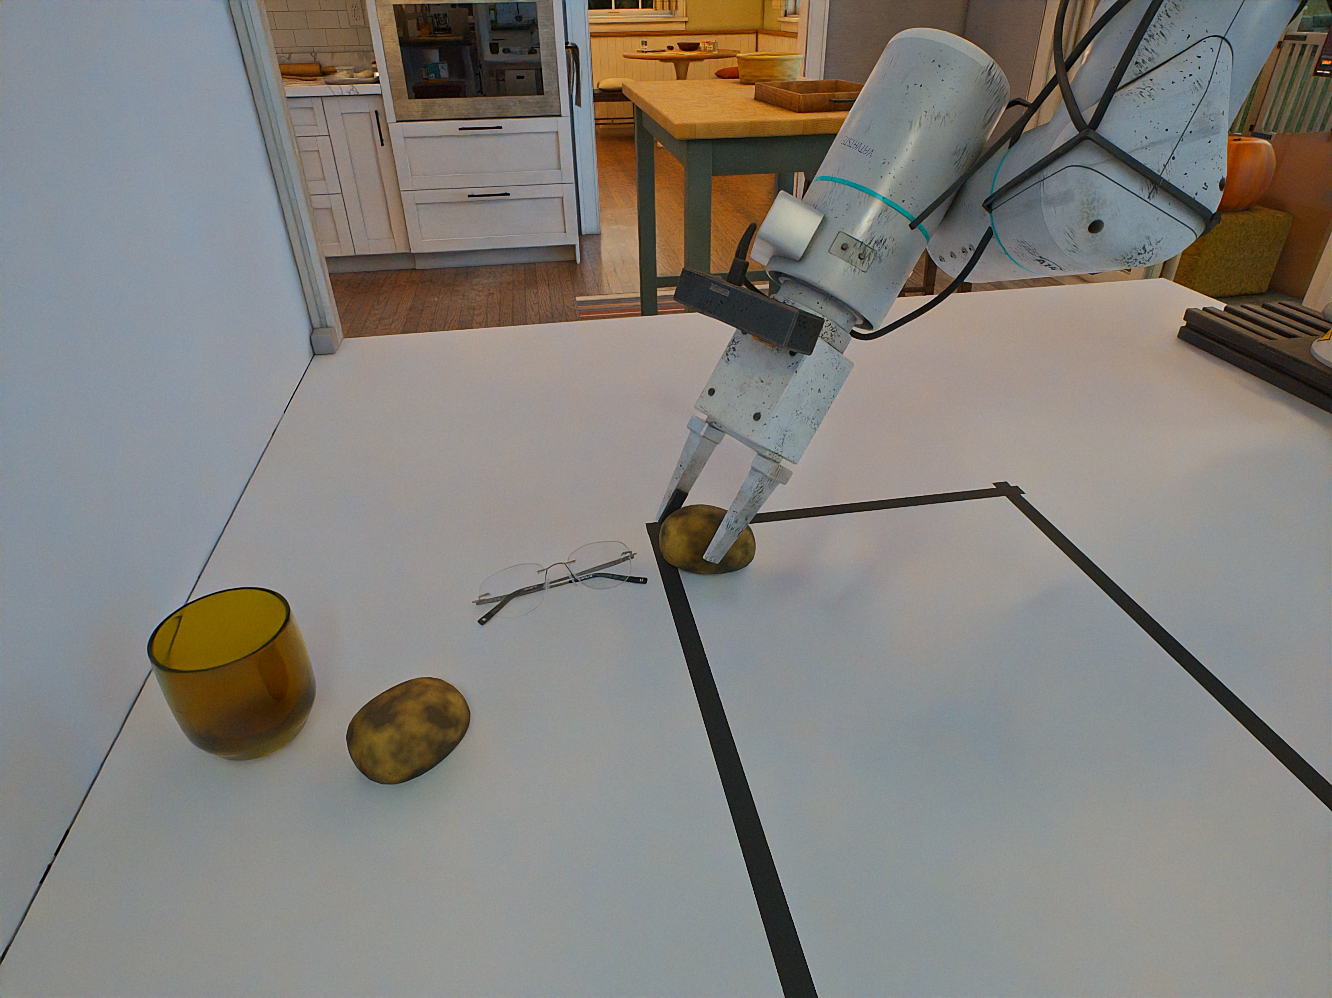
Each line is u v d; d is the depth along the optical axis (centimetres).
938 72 54.4
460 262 418.1
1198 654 56.4
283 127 95.0
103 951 39.8
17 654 43.1
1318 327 99.9
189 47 75.7
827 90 247.8
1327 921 40.2
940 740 50.3
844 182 56.4
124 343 57.8
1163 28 45.8
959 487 75.9
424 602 62.5
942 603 61.5
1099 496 74.2
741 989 37.8
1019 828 44.9
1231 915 40.5
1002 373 98.4
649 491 76.1
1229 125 48.0
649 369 101.0
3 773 41.1
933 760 49.0
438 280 399.2
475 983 38.2
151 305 62.6
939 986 37.8
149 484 59.2
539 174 393.7
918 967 38.6
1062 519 71.1
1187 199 45.6
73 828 45.8
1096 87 47.3
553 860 43.6
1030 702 52.8
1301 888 41.7
